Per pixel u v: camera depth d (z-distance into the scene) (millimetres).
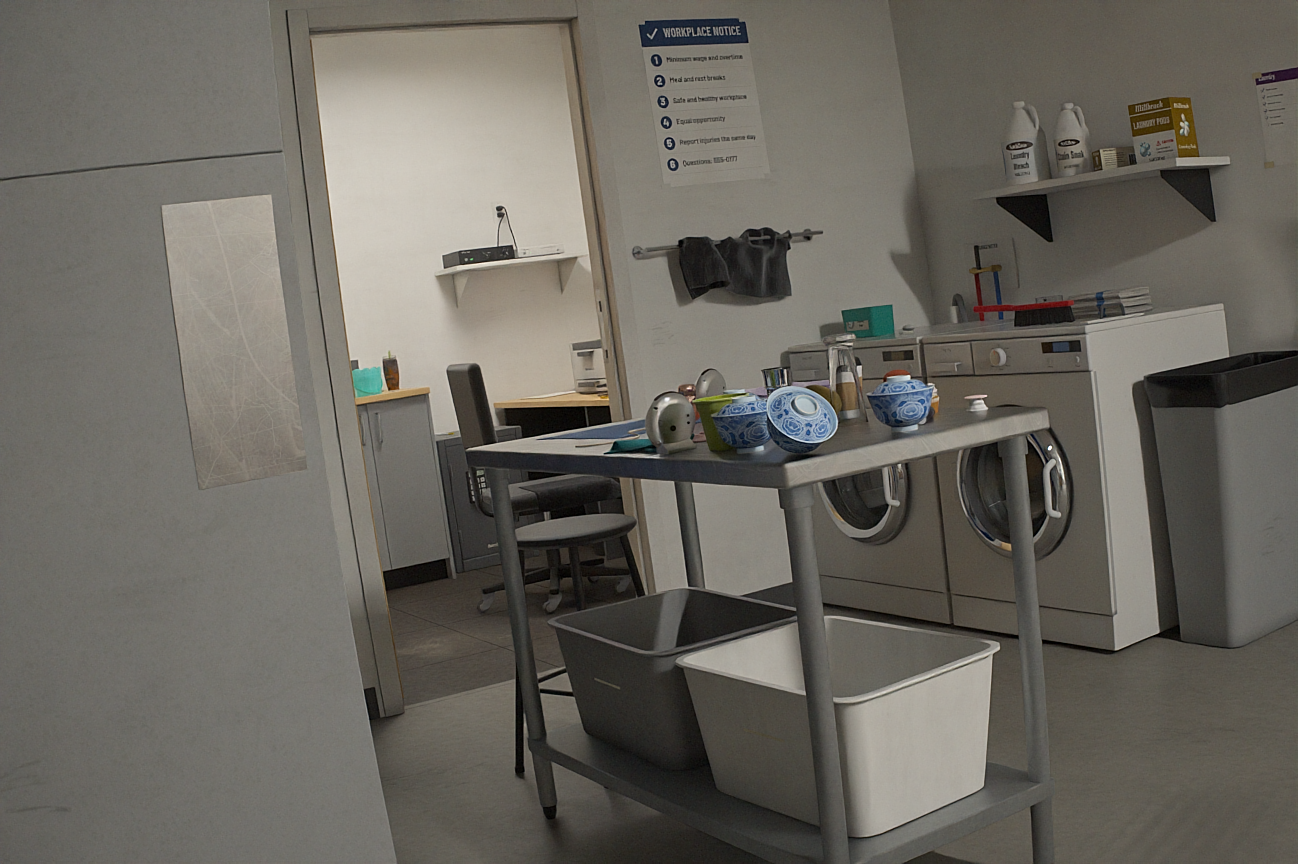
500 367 7222
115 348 1182
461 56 7091
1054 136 4306
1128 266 4373
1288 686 3163
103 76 1171
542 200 7332
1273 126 3765
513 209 7250
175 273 1214
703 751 2736
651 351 4640
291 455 1280
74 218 1158
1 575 1117
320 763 1291
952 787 2325
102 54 1170
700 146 4730
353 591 4135
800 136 4939
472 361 7144
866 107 5091
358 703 1316
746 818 2418
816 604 2094
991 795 2336
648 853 2827
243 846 1241
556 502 5455
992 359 3940
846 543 4726
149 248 1200
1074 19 4368
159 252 1206
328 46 6731
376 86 6864
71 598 1154
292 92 4023
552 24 4498
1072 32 4388
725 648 2650
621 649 2749
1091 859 2430
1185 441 3591
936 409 2450
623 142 4583
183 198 1219
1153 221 4246
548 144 7346
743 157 4817
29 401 1135
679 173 4689
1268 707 3047
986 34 4737
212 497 1235
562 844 2941
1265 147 3806
